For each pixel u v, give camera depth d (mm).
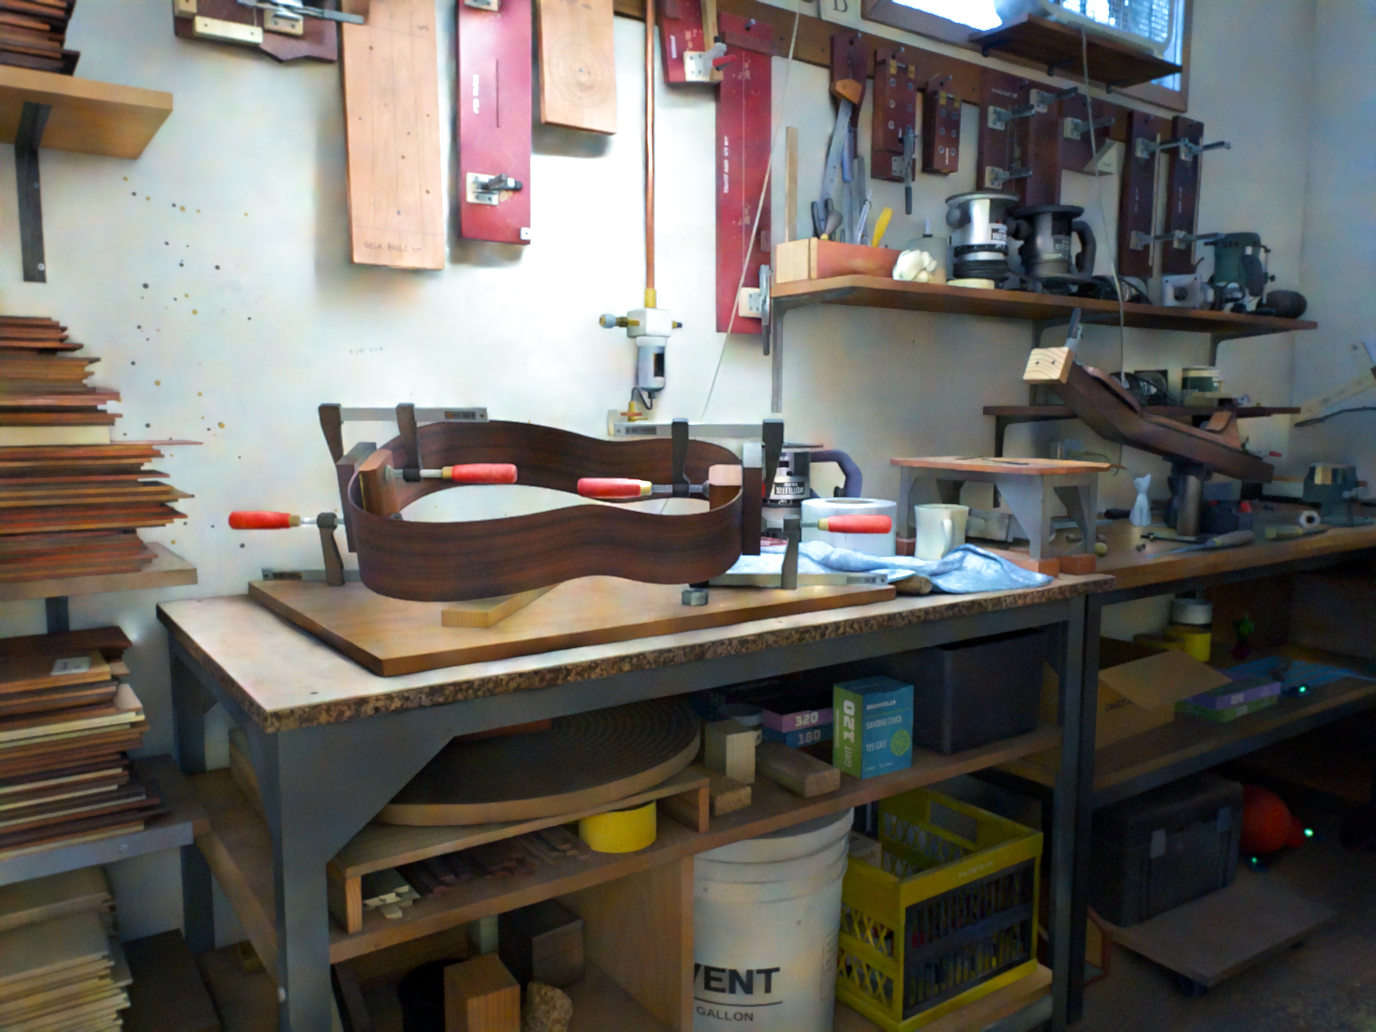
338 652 1119
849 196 1999
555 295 1719
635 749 1272
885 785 1397
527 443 1523
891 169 2059
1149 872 1984
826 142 2023
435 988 1319
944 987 1608
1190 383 2688
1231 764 2908
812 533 1692
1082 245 2306
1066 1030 1787
